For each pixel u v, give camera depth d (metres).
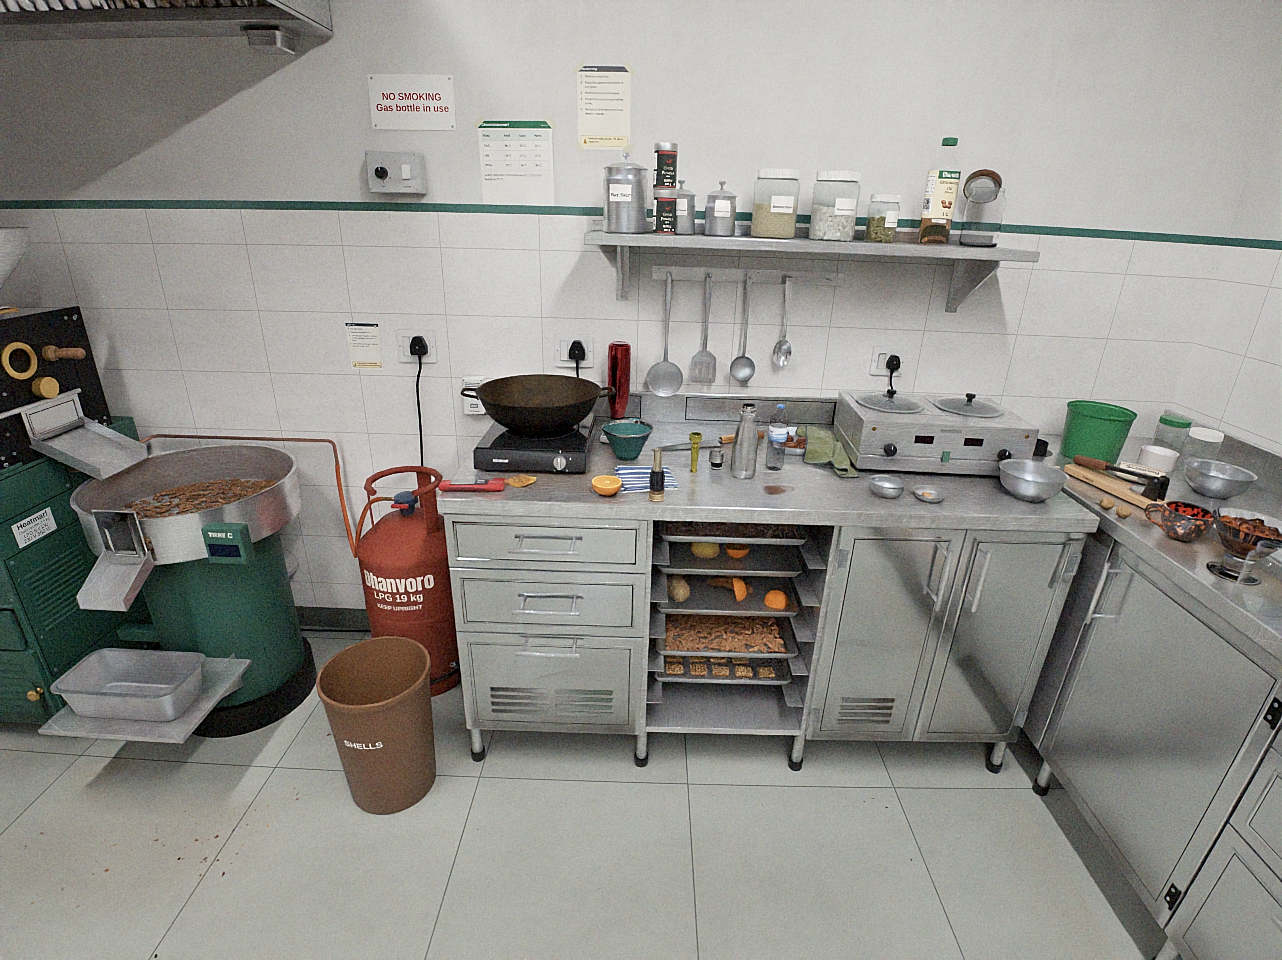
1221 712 1.170
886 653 1.644
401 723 1.567
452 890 1.482
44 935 1.324
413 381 2.036
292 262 1.897
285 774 1.769
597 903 1.467
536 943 1.377
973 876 1.546
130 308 1.951
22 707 1.754
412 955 1.342
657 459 1.452
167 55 1.689
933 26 1.655
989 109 1.729
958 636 1.622
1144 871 1.332
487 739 1.923
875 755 1.907
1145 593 1.376
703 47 1.681
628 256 1.879
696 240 1.621
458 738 1.922
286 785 1.734
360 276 1.912
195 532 1.588
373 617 1.948
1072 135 1.750
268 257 1.891
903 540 1.516
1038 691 1.746
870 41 1.671
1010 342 1.971
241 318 1.962
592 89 1.721
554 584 1.571
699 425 2.030
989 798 1.765
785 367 2.009
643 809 1.711
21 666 1.695
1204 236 1.841
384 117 1.748
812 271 1.891
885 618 1.602
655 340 1.980
